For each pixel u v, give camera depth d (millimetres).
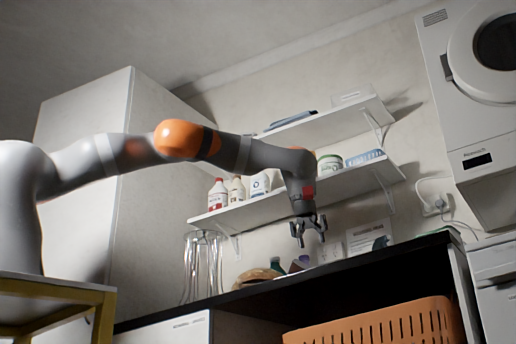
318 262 2024
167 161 1553
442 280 1616
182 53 2531
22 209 1249
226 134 1577
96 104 2059
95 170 1403
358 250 2021
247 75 2679
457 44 1603
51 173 1368
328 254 2024
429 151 2107
